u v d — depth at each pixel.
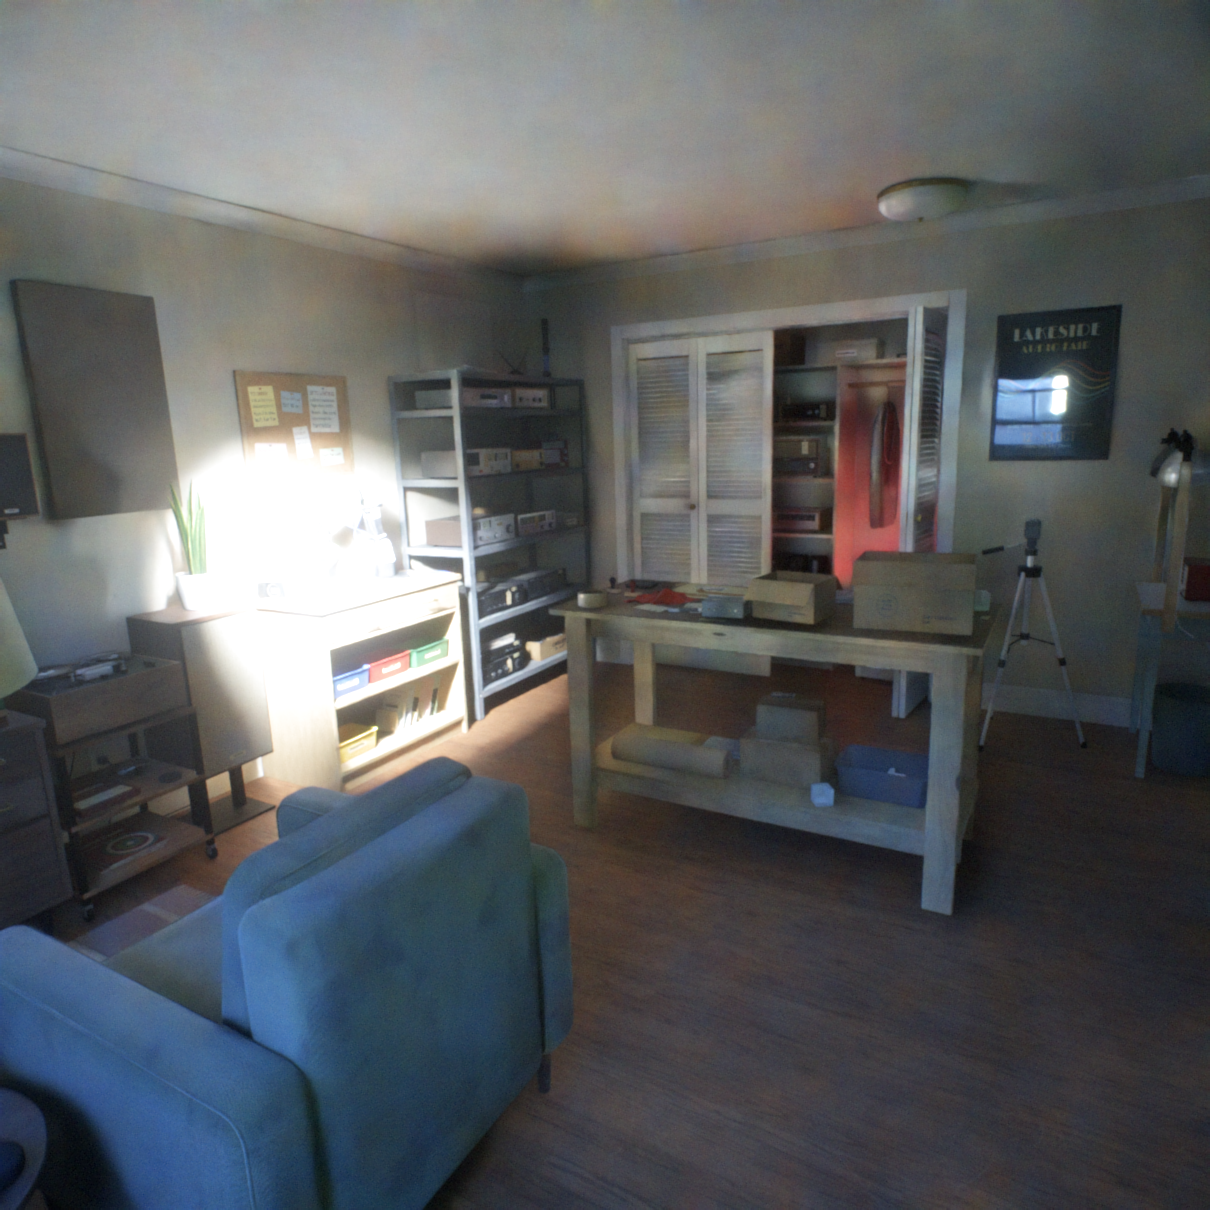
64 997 1.346
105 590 3.069
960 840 2.474
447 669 4.156
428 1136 1.424
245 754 3.213
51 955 1.455
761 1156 1.694
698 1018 2.097
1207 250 3.472
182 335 3.254
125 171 2.898
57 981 1.384
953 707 2.371
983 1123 1.756
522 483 5.322
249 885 1.244
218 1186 1.132
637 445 5.033
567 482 5.282
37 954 1.460
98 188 2.929
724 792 2.848
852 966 2.278
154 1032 1.255
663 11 1.916
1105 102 2.564
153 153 2.730
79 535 2.974
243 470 3.538
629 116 2.548
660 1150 1.716
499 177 3.106
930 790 2.451
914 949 2.343
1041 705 4.128
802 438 4.899
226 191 3.165
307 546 3.549
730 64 2.207
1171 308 3.571
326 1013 1.204
